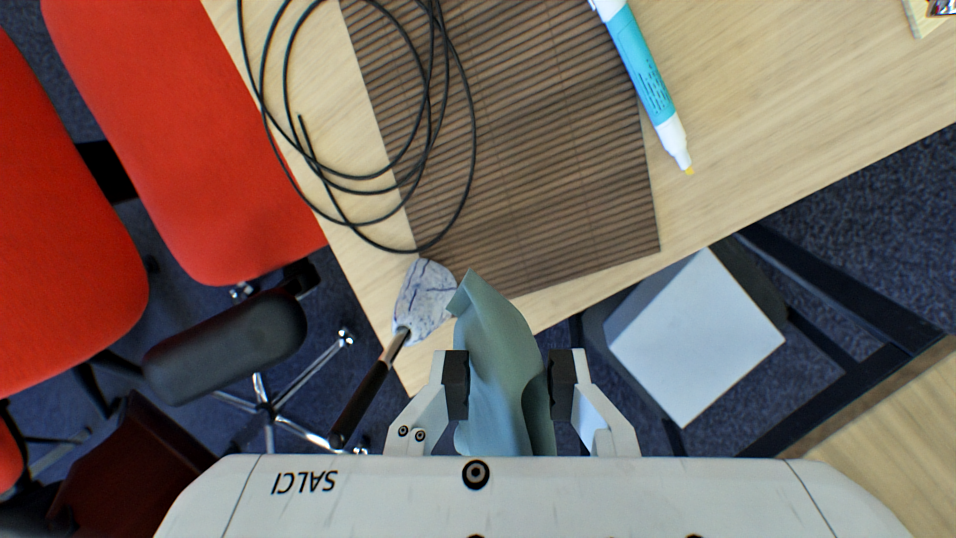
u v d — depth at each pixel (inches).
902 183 36.47
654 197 13.07
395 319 12.58
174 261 53.03
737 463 4.25
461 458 4.48
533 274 14.41
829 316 40.95
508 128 13.05
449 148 13.57
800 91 11.54
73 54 23.65
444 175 13.88
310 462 4.52
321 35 13.33
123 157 25.49
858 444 13.28
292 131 14.36
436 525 3.93
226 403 59.26
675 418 36.41
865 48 11.02
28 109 21.89
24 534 23.35
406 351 16.53
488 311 5.65
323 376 54.60
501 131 13.12
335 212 15.19
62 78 47.69
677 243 13.38
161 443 29.85
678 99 12.11
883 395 12.83
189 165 24.36
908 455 13.10
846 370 29.00
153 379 19.57
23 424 68.28
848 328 41.00
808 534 3.71
